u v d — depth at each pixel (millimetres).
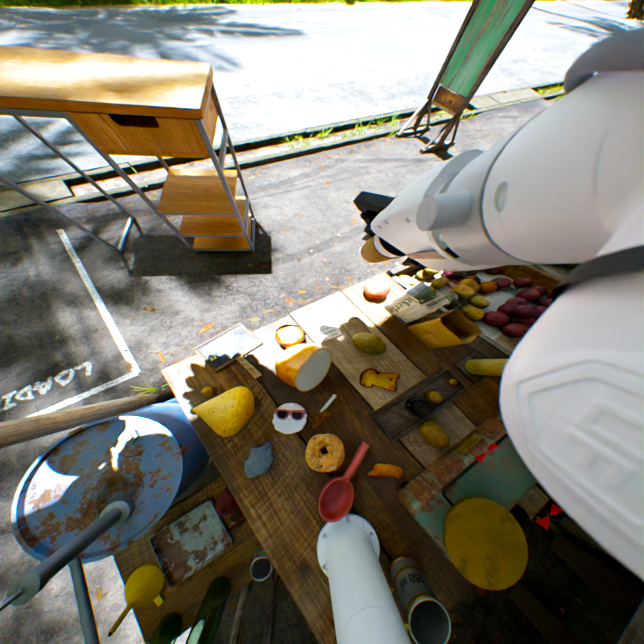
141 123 904
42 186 1667
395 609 277
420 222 97
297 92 2686
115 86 731
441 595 384
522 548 323
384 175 2209
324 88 2796
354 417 497
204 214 1208
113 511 425
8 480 979
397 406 504
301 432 475
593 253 62
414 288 559
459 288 673
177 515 554
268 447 445
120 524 428
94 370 1203
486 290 727
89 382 1176
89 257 1509
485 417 521
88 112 713
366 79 3027
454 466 418
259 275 1563
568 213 55
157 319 1359
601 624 940
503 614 928
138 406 880
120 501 442
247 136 2186
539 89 3539
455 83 2041
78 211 1654
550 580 987
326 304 618
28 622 813
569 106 53
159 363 1248
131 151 840
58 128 1987
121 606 849
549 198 57
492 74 3527
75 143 1917
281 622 866
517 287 760
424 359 571
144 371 1223
